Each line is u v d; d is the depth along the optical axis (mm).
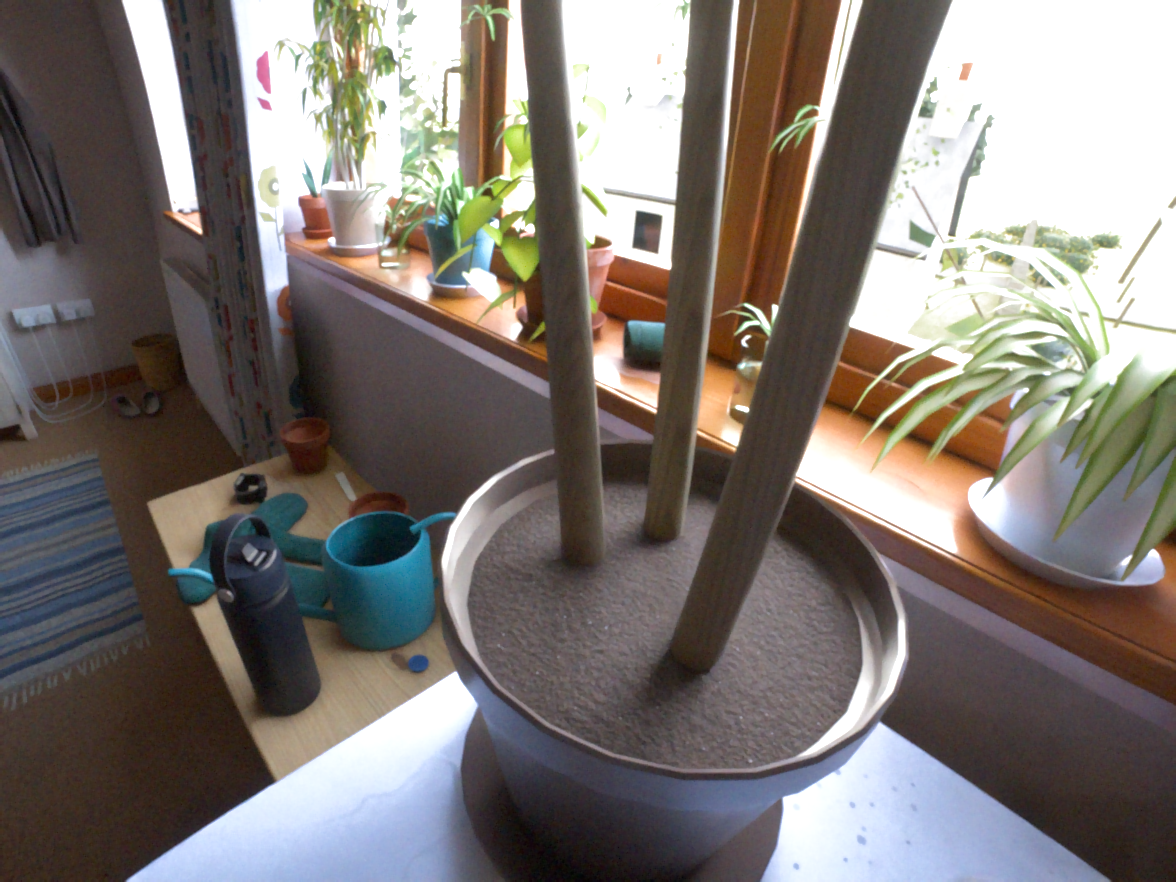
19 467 2122
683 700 212
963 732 455
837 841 314
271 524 846
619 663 226
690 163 218
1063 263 400
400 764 348
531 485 327
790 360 153
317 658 656
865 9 112
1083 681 382
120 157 2438
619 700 211
